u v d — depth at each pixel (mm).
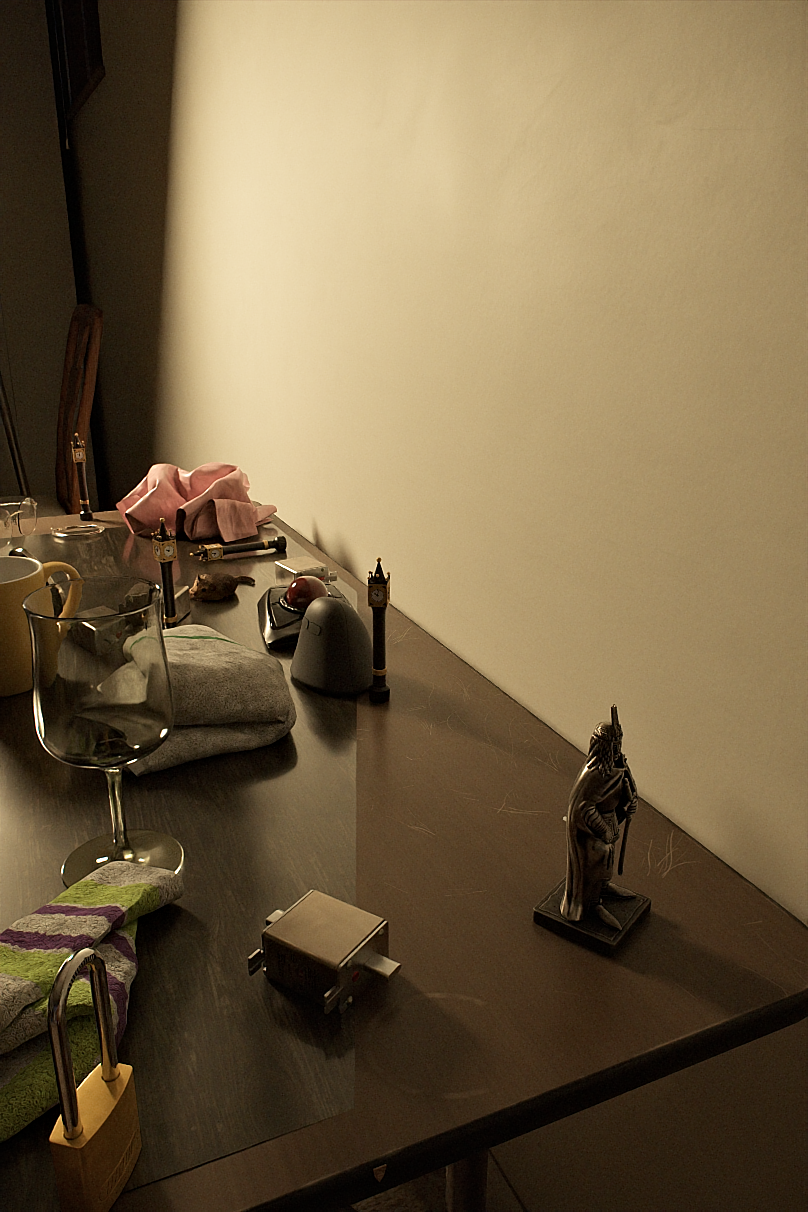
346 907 503
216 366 1866
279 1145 399
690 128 602
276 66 1307
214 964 503
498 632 932
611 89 668
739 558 614
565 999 480
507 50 781
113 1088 374
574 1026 463
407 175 981
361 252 1120
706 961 506
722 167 582
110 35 2449
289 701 743
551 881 573
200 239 1847
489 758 717
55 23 3441
